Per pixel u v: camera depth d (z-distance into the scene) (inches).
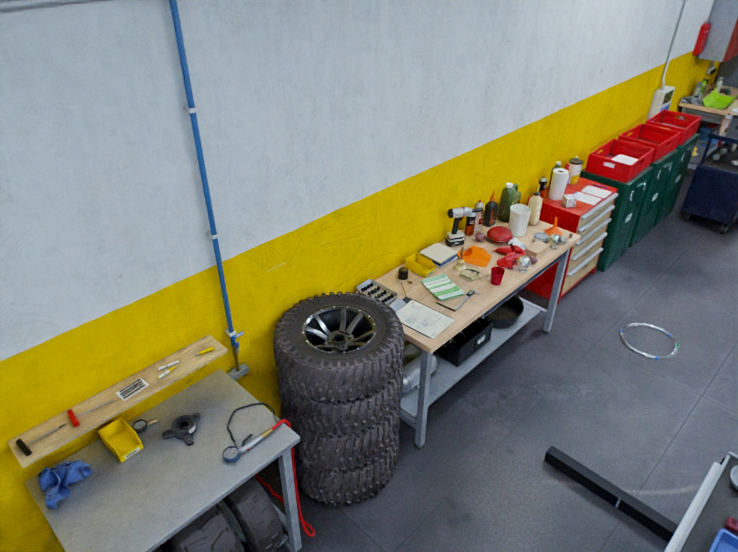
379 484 124.01
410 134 125.58
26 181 72.36
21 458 82.16
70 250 80.16
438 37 119.28
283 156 101.61
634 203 197.16
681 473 132.32
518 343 170.71
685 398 152.18
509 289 134.46
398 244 139.60
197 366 98.42
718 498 87.77
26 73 67.58
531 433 142.04
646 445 139.06
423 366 123.08
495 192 165.37
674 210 243.88
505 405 149.84
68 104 72.30
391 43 109.91
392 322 113.37
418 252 147.85
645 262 208.96
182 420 97.53
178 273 95.24
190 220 92.73
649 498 126.78
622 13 178.87
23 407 84.59
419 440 136.43
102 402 91.30
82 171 76.96
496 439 140.43
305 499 126.24
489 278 138.24
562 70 165.13
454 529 120.38
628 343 170.90
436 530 120.18
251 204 100.70
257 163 98.00
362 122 112.90
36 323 80.84
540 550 116.58
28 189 72.91
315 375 102.53
